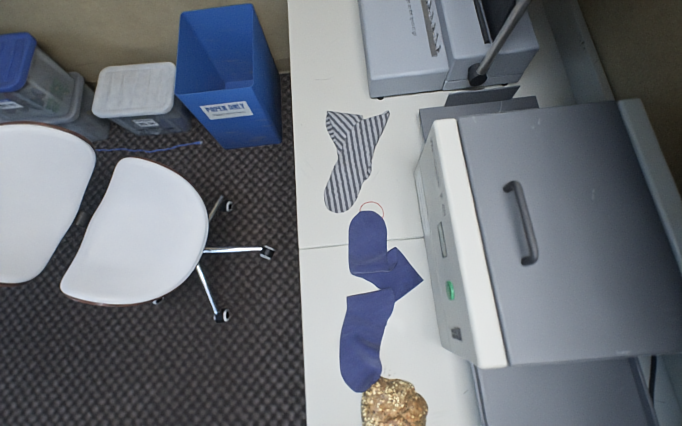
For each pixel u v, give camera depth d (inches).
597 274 15.21
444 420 20.94
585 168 16.70
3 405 55.86
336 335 22.83
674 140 19.72
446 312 19.44
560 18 27.46
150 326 57.98
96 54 62.77
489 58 22.53
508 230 16.07
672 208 15.84
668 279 14.95
